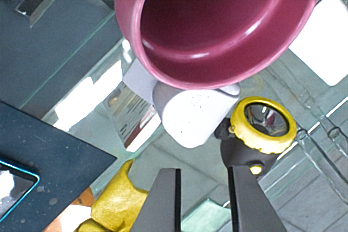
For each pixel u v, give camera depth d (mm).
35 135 588
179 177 238
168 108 505
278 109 682
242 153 661
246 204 218
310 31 614
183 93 500
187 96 503
